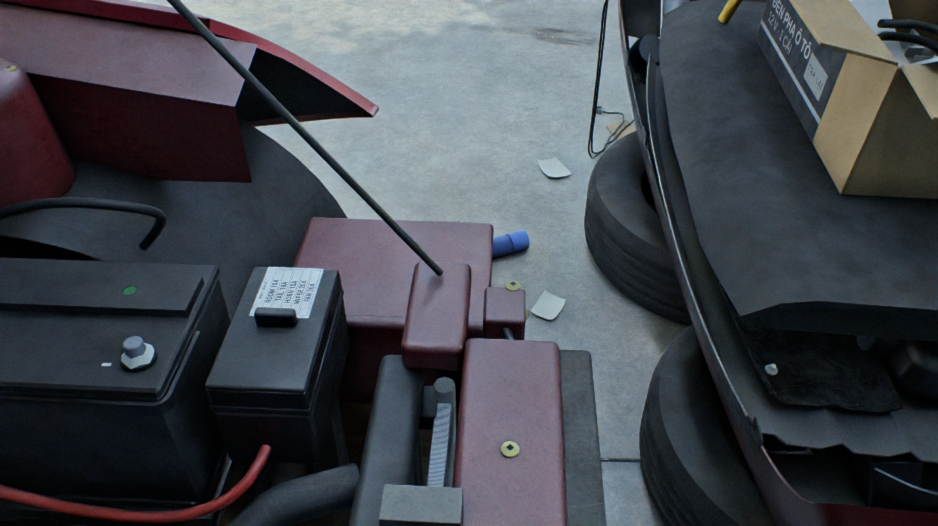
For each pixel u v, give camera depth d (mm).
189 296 742
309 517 635
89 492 781
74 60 914
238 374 695
